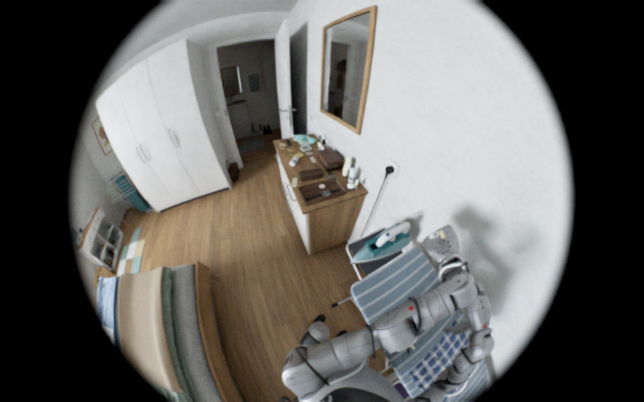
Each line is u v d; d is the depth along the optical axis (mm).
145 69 410
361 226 1123
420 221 580
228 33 890
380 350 765
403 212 674
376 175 802
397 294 427
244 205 1816
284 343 819
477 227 324
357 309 1045
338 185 933
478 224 319
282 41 900
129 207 1467
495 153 224
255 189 2035
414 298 189
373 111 655
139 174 1035
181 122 1062
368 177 879
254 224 1624
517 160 161
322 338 441
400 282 458
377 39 410
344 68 691
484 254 295
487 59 116
